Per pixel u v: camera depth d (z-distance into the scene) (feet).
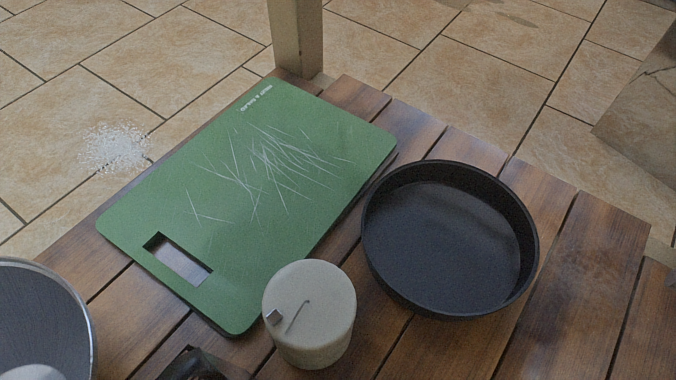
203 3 3.727
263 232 1.571
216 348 1.370
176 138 2.772
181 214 1.606
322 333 1.120
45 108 2.904
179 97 3.002
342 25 3.580
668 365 1.374
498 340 1.411
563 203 1.752
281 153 1.799
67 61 3.209
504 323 1.446
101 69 3.162
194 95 3.018
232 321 1.372
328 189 1.695
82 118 2.856
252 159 1.776
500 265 1.565
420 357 1.372
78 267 1.521
